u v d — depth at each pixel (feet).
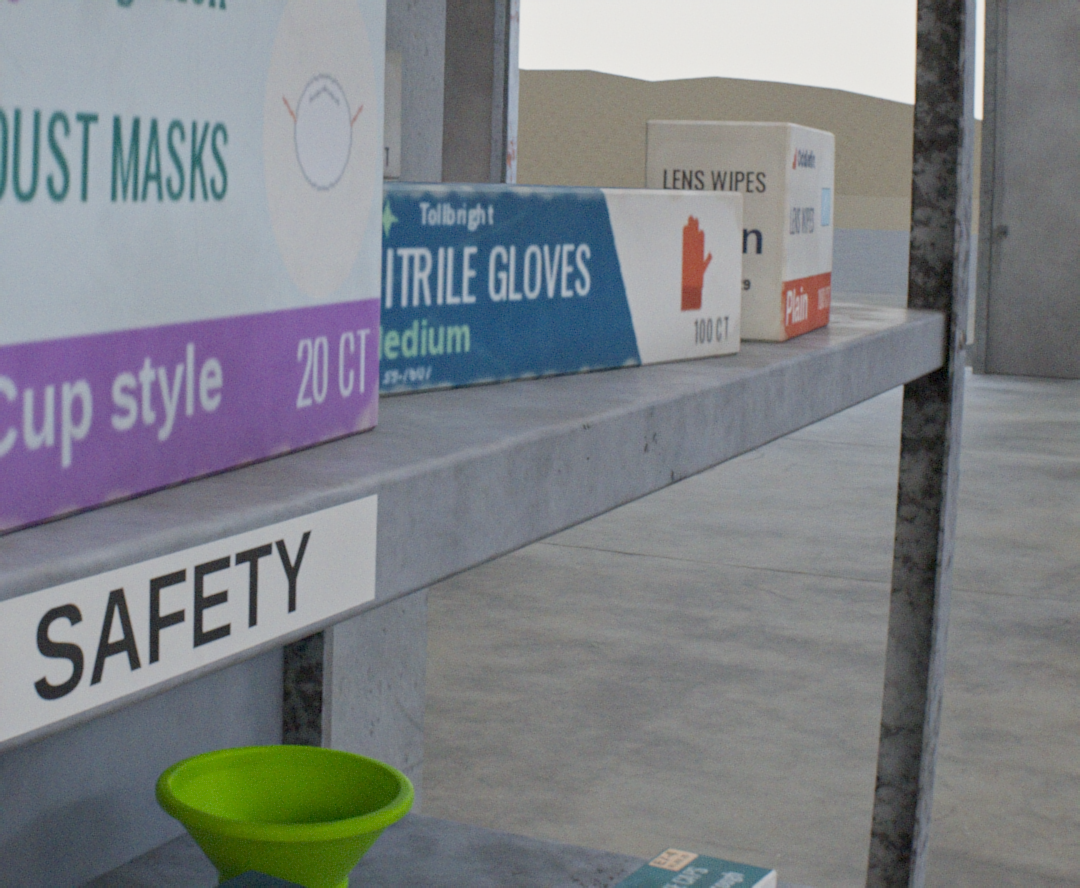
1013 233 41.486
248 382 1.352
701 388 2.004
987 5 41.246
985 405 35.630
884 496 24.850
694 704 14.682
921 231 3.382
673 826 11.778
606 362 2.106
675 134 2.584
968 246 3.324
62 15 1.103
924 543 3.392
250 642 1.189
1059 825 11.608
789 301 2.562
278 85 1.379
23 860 3.281
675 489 25.239
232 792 3.294
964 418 33.531
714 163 2.562
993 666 15.802
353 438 1.525
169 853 3.628
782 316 2.532
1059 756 13.126
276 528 1.212
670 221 2.201
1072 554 20.802
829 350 2.506
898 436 30.958
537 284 1.994
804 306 2.672
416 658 4.798
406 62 4.587
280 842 2.943
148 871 3.522
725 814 12.009
